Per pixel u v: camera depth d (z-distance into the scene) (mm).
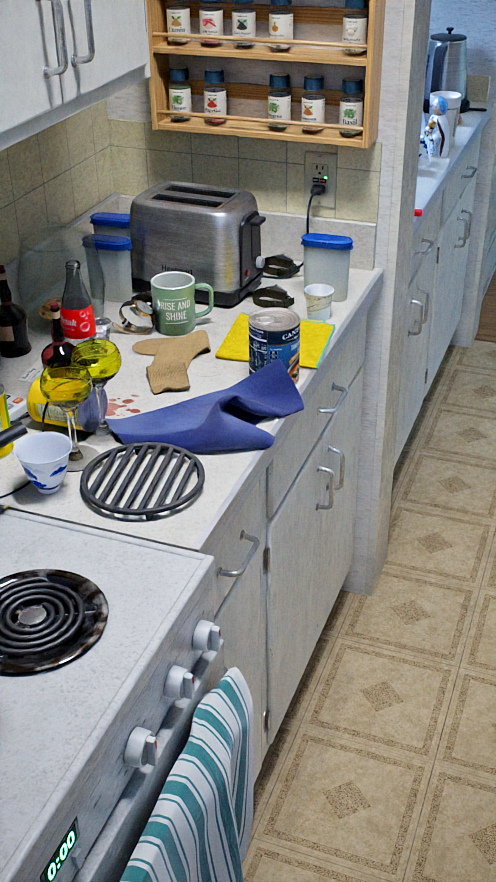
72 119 2008
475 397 3464
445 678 2340
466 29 3216
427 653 2411
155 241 1925
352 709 2263
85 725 1055
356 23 1813
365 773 2111
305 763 2136
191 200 1928
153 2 1925
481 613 2529
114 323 1854
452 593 2595
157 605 1214
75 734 1044
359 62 1830
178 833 1169
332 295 1875
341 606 2558
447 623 2499
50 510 1384
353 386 2138
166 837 1143
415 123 2018
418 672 2358
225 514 1383
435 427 3298
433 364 3243
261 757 1951
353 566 2557
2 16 1212
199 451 1496
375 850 1954
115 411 1612
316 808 2039
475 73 3275
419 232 2559
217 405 1500
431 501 2944
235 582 1589
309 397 1706
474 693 2299
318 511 2034
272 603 1816
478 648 2423
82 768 1009
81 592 1235
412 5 1819
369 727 2218
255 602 1701
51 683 1107
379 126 1954
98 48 1440
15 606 1200
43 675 1117
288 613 1946
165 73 2030
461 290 3584
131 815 1141
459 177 3044
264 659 1880
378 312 2162
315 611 2184
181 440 1497
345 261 1917
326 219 2077
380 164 1987
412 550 2749
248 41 1885
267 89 1988
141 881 1091
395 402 2395
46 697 1089
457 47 3088
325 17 1878
